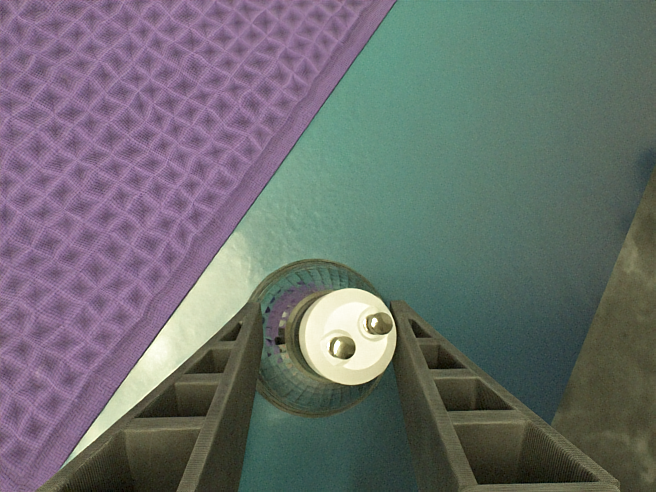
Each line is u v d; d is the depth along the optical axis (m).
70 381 0.136
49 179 0.144
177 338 0.146
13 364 0.133
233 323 0.118
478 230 0.177
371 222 0.168
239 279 0.154
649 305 0.189
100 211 0.146
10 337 0.134
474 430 0.080
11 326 0.135
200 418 0.081
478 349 0.168
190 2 0.165
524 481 0.082
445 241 0.173
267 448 0.146
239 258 0.155
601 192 0.193
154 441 0.079
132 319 0.142
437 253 0.171
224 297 0.152
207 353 0.104
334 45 0.175
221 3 0.168
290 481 0.146
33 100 0.148
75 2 0.156
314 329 0.111
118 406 0.139
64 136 0.148
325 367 0.110
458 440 0.074
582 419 0.174
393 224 0.170
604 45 0.208
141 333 0.142
